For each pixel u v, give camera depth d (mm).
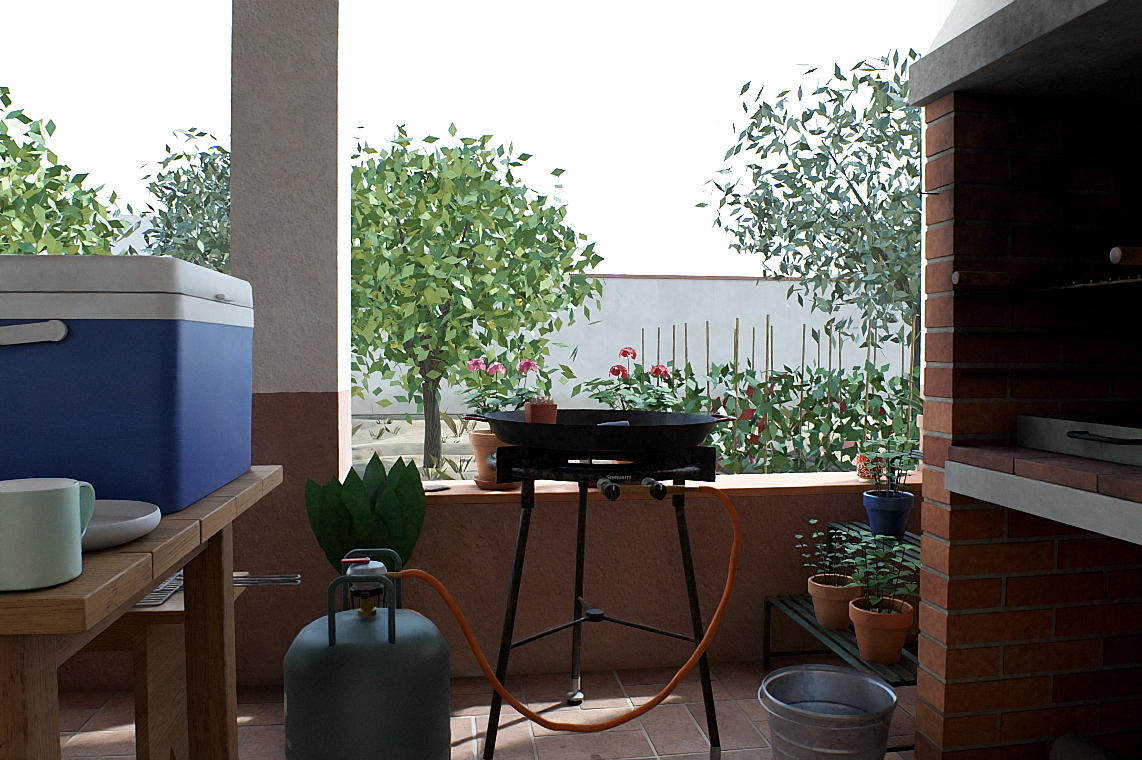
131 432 1108
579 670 2307
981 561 1718
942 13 2774
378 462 2365
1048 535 1738
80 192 6271
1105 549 1761
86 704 2249
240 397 1462
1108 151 1735
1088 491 1309
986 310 1703
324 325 2409
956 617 1713
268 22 2362
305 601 2422
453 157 6302
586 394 13160
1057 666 1752
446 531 2474
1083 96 1695
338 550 2155
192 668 1495
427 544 2467
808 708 1884
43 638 826
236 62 2353
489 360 6606
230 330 1387
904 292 6927
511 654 2511
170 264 1118
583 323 13123
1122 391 1756
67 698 2284
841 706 1869
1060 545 1745
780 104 6802
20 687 784
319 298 2404
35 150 5756
